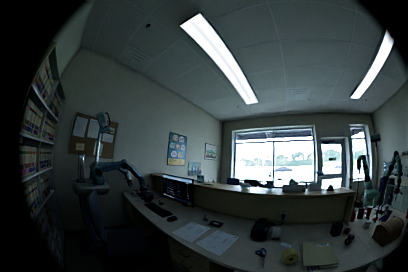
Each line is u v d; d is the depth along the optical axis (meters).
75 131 0.710
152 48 1.120
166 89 2.228
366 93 1.069
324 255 0.300
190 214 1.145
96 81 0.883
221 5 0.586
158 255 0.951
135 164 1.665
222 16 0.746
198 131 3.242
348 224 0.466
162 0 0.388
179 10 0.599
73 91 0.553
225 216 1.159
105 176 1.155
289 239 0.616
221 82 2.146
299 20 0.565
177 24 0.808
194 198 1.465
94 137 1.012
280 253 0.482
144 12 0.468
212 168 3.805
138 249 0.582
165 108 2.250
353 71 0.845
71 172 0.633
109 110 1.211
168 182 1.369
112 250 0.406
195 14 0.692
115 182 1.297
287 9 0.475
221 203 1.265
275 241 0.631
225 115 3.871
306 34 0.729
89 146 0.938
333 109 2.350
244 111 3.479
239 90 2.300
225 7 0.614
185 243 0.618
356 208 1.428
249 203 1.111
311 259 0.321
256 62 1.522
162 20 0.687
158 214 0.990
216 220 1.052
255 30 0.918
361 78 0.832
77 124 0.731
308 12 0.388
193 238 0.696
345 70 0.951
